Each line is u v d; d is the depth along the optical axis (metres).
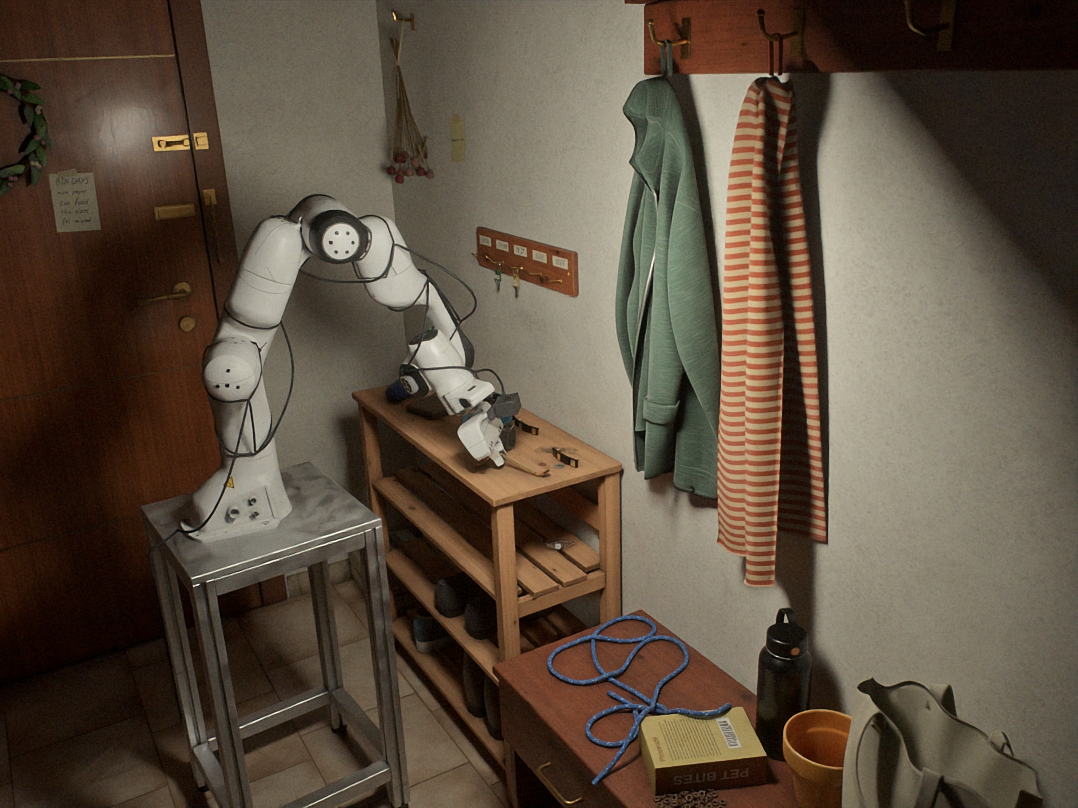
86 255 2.531
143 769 2.389
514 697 1.904
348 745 2.444
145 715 2.591
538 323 2.310
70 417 2.623
